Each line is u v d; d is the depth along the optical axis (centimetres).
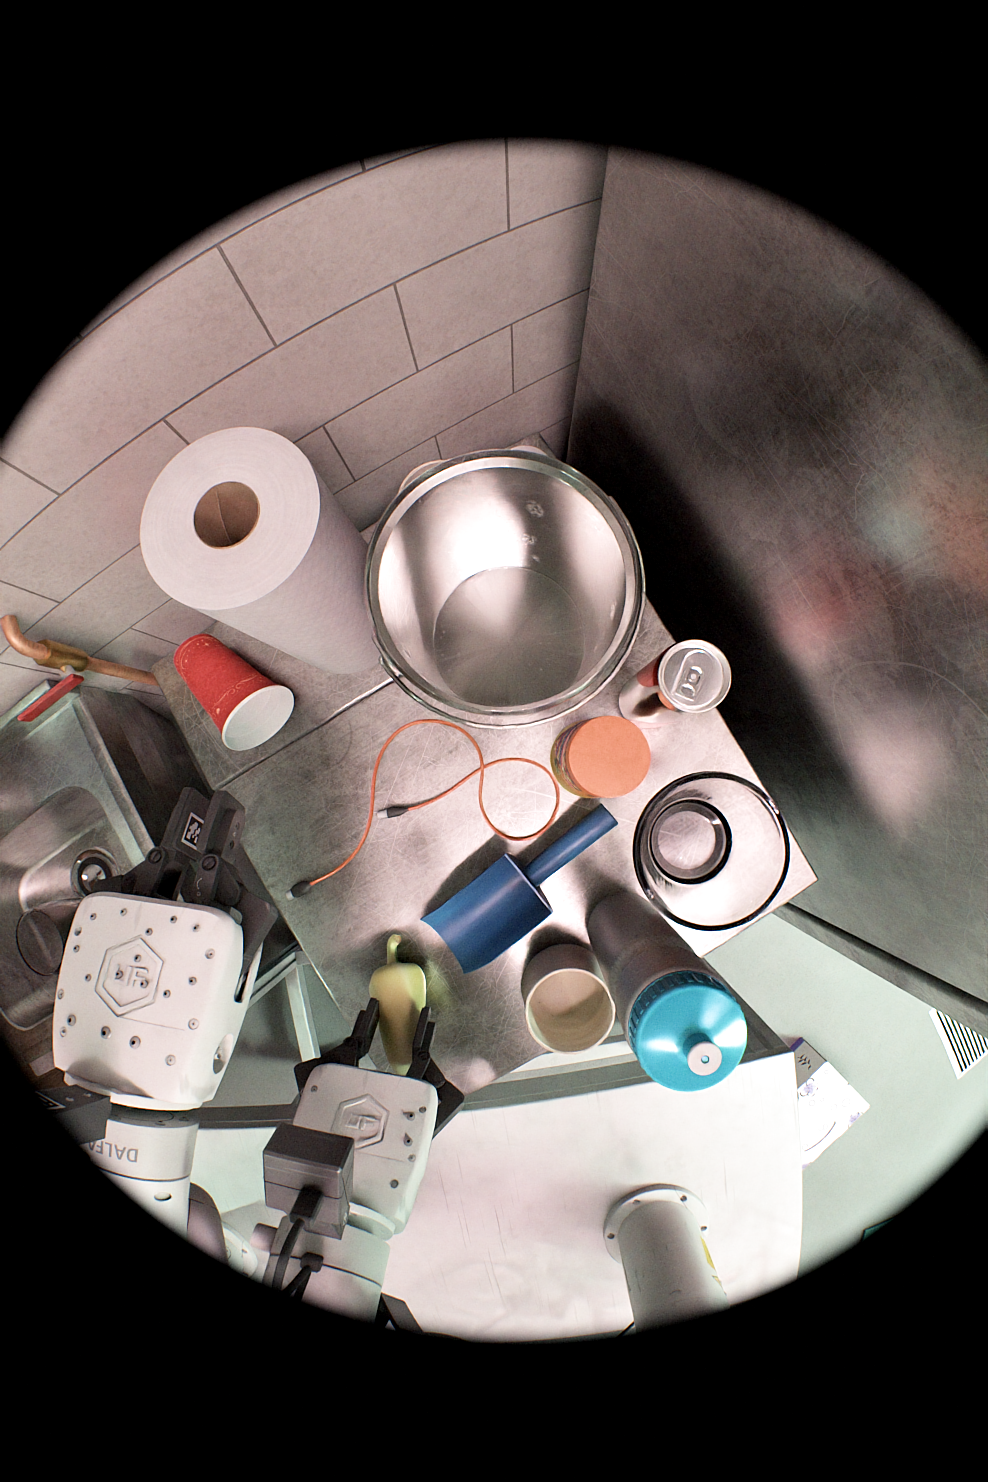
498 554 50.8
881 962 60.2
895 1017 139.3
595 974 45.6
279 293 30.8
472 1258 53.6
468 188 29.9
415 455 56.3
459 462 36.3
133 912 26.0
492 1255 53.7
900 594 30.0
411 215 30.1
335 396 42.4
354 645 45.9
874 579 31.4
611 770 40.5
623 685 53.6
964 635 27.1
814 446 29.7
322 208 26.3
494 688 53.2
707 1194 54.0
